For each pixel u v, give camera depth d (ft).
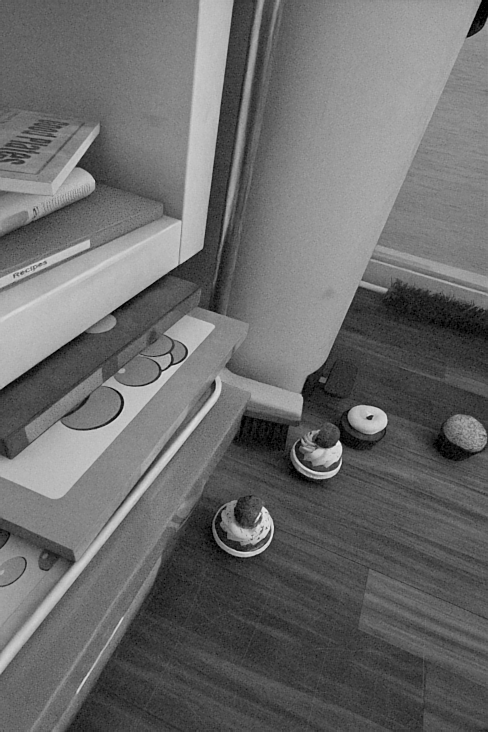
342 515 1.873
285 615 1.517
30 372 0.900
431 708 1.370
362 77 1.211
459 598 1.667
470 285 3.381
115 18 0.989
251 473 1.969
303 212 1.481
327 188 1.430
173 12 0.940
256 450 2.080
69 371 0.921
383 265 3.530
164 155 1.150
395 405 2.512
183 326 1.240
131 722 1.227
